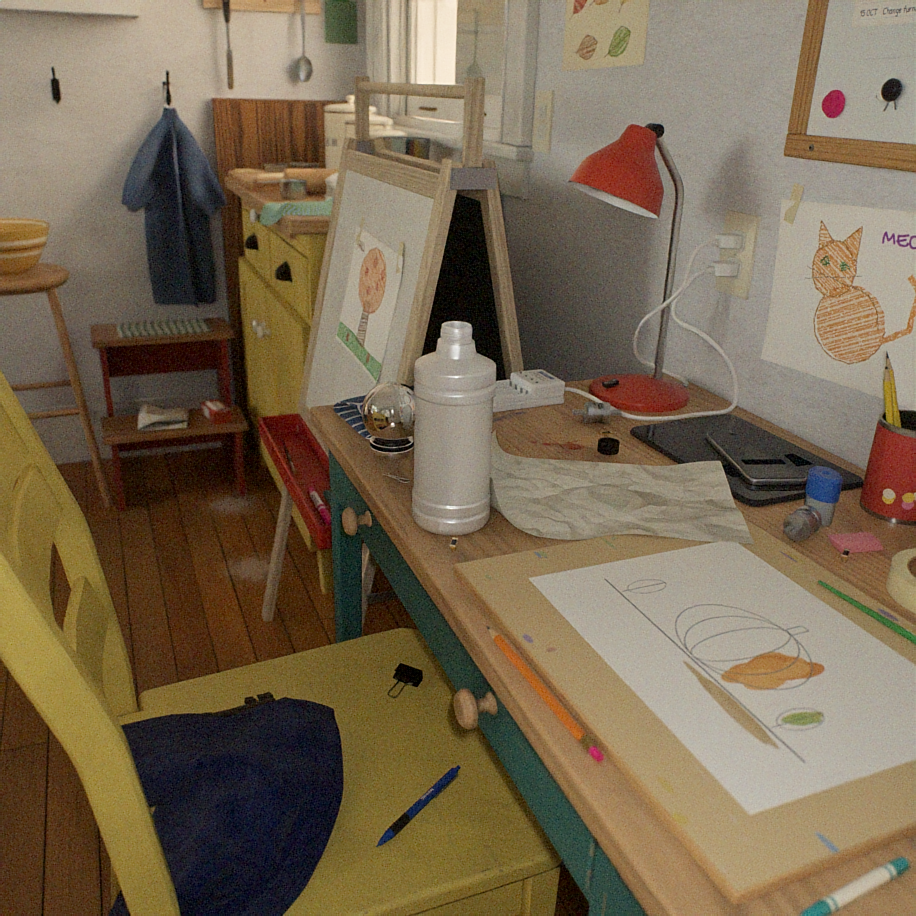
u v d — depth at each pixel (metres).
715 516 0.942
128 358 2.744
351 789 0.960
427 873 0.861
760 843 0.533
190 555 2.348
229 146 2.677
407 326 1.389
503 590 0.793
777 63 1.165
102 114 2.561
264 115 2.688
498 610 0.763
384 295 1.492
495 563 0.838
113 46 2.508
